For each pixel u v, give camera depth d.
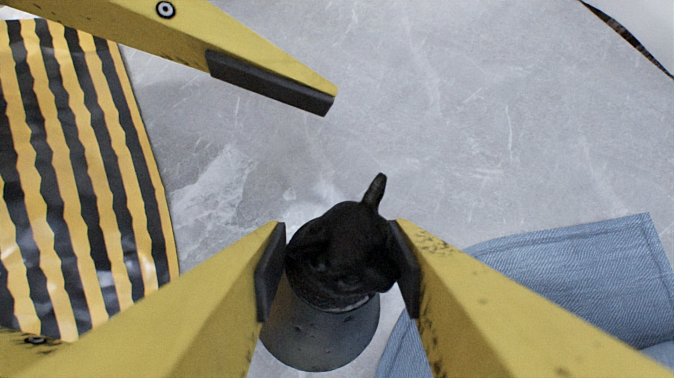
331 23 0.257
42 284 0.203
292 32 0.258
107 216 0.217
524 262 0.221
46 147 0.211
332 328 0.106
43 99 0.225
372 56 0.251
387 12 0.257
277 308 0.116
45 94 0.227
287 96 0.089
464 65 0.247
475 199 0.231
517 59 0.246
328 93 0.085
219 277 0.059
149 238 0.226
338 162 0.240
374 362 0.217
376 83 0.248
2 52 0.233
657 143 0.231
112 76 0.249
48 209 0.201
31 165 0.203
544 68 0.244
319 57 0.253
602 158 0.231
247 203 0.238
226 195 0.240
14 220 0.195
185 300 0.050
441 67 0.247
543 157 0.233
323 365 0.131
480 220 0.228
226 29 0.078
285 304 0.108
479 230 0.227
